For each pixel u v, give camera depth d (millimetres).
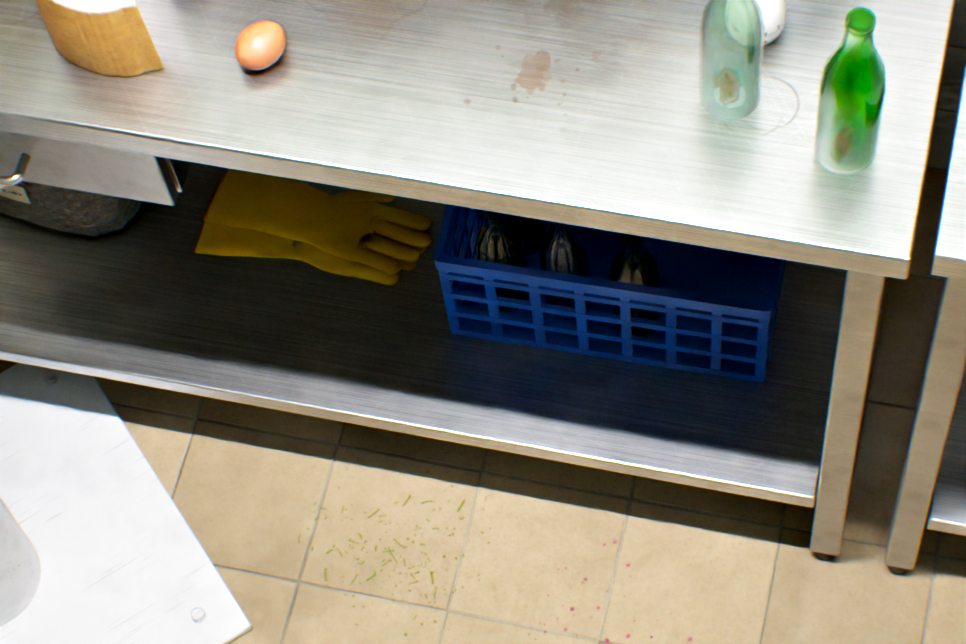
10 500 3007
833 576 2886
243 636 2910
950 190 2124
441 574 2928
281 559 2954
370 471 3002
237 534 2975
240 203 2956
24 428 3054
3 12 2327
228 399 2869
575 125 2212
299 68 2268
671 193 2169
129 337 2894
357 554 2949
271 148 2227
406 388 2831
